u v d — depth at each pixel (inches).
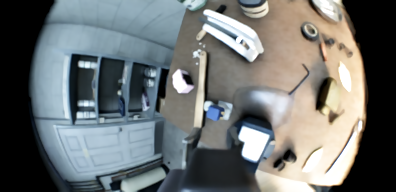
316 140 5.01
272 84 8.99
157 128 73.50
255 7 7.60
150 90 52.58
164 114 20.06
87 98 31.78
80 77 26.90
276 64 8.64
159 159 77.30
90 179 26.40
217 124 12.91
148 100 53.60
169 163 75.73
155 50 57.93
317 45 4.98
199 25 15.13
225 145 12.03
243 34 7.02
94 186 25.08
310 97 6.16
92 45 28.11
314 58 5.57
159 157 80.79
